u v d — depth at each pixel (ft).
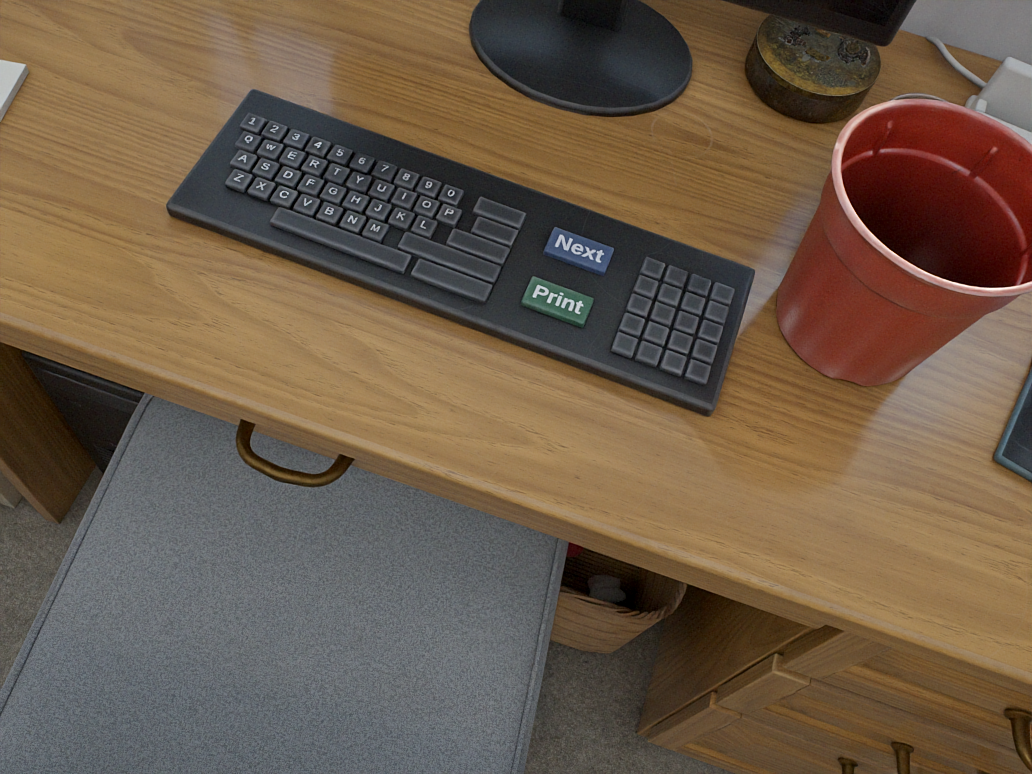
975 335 2.458
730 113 2.752
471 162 2.548
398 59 2.705
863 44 2.783
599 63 2.716
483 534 3.040
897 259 1.863
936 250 2.346
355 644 2.832
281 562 2.914
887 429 2.287
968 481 2.242
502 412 2.190
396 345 2.245
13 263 2.234
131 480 2.987
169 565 2.839
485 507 2.422
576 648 4.386
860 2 2.363
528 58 2.709
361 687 2.761
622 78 2.710
